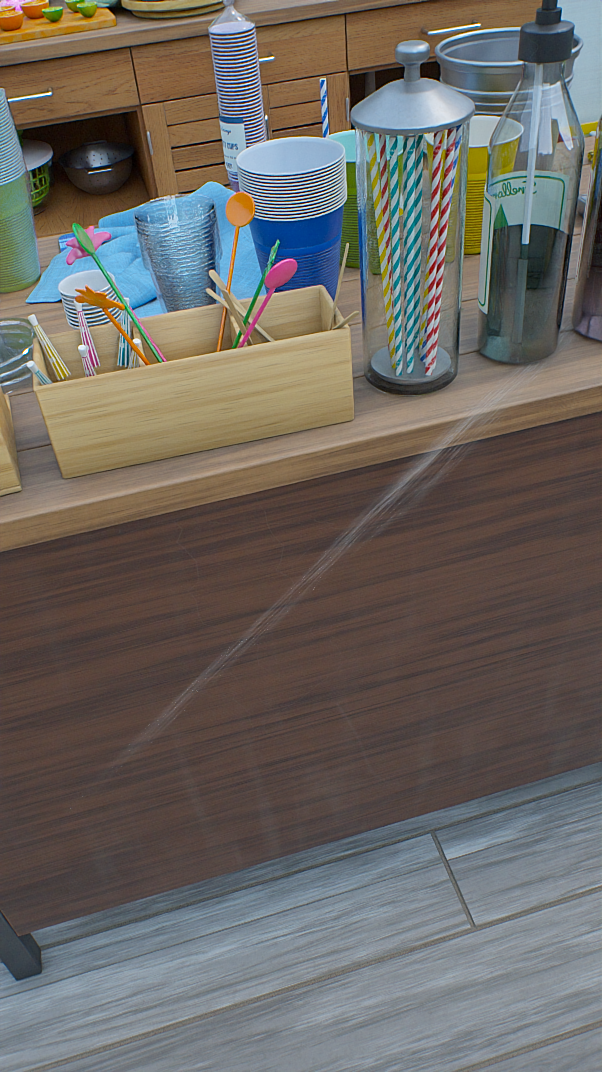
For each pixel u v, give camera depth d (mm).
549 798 1270
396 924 1151
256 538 759
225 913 1182
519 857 1206
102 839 985
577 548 883
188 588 775
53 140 2491
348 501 760
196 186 2103
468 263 927
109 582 746
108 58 1878
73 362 716
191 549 747
